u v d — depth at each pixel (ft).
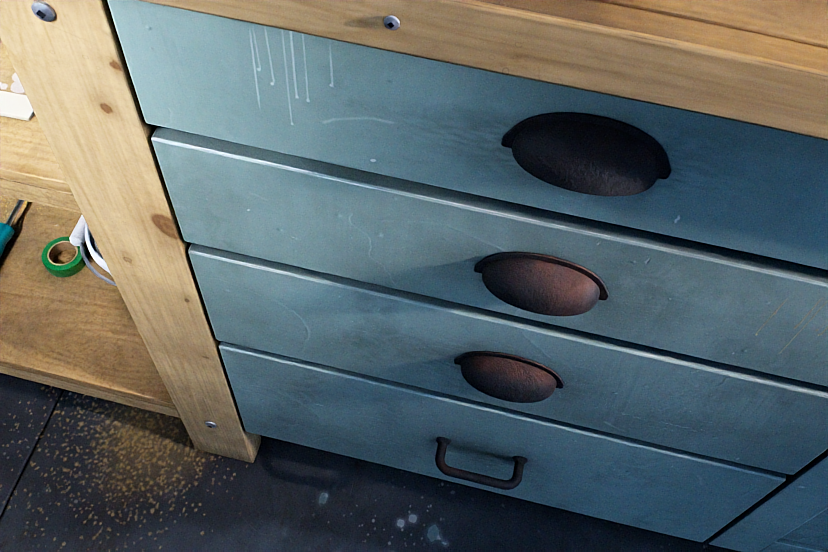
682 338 2.070
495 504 3.736
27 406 3.870
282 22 1.286
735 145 1.497
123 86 1.757
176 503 3.655
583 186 1.549
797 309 1.861
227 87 1.683
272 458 3.797
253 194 1.980
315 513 3.666
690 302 1.934
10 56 1.758
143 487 3.686
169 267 2.385
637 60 1.189
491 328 2.251
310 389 2.899
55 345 3.483
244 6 1.276
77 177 2.098
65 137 1.963
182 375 3.065
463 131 1.629
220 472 3.746
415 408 2.826
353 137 1.721
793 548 3.111
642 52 1.176
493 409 2.704
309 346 2.611
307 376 2.811
